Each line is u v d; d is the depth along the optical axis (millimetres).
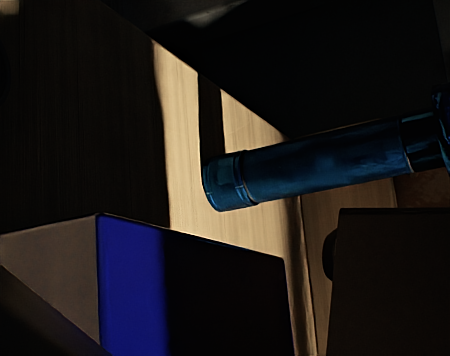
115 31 277
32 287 162
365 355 150
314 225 431
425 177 414
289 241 408
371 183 420
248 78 509
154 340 167
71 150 235
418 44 454
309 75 486
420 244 150
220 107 356
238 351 206
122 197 257
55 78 235
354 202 422
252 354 215
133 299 162
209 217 319
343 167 292
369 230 156
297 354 384
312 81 484
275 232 391
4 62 203
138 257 168
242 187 311
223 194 316
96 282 154
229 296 208
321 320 415
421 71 449
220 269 206
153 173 281
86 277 156
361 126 294
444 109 267
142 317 164
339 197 428
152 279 171
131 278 163
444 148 266
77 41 251
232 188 313
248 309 218
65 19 247
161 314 172
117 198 254
